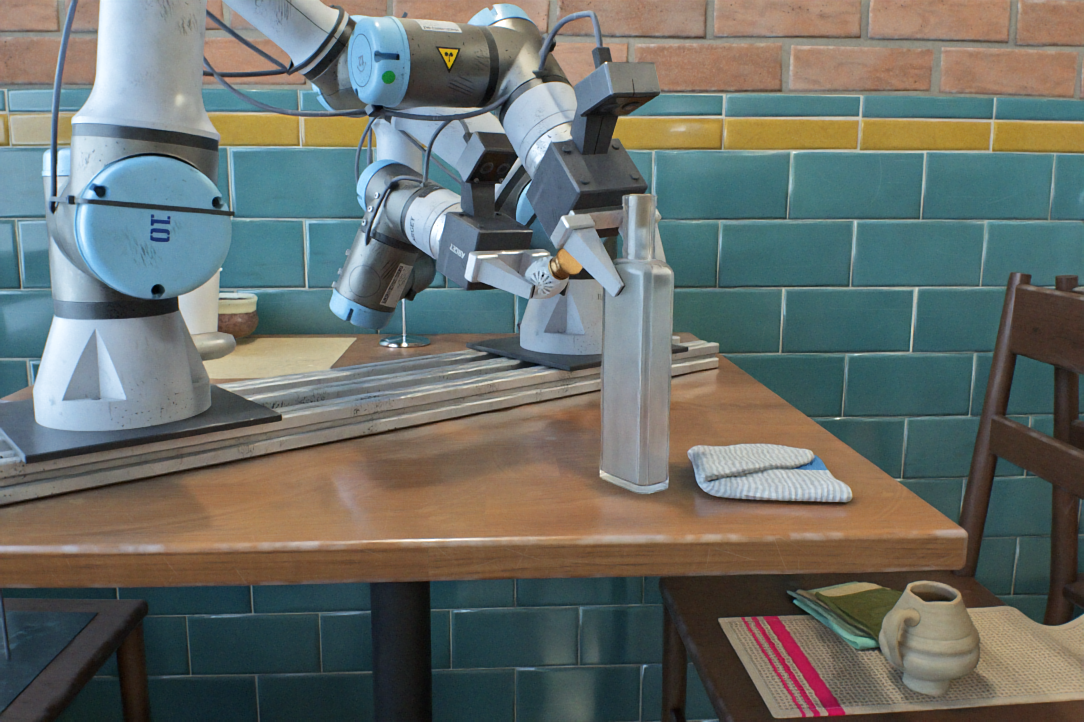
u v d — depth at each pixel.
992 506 1.439
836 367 1.385
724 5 1.287
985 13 1.309
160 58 0.562
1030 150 1.346
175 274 0.565
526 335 1.000
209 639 1.399
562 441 0.766
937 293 1.375
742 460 0.671
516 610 1.422
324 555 0.548
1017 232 1.366
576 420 0.836
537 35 0.716
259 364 1.092
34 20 1.236
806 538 0.565
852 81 1.316
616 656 1.444
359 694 1.430
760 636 1.019
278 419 0.711
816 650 0.988
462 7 1.266
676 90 1.304
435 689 1.435
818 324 1.372
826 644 1.001
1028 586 1.466
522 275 0.800
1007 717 0.862
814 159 1.330
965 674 0.872
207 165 0.587
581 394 0.941
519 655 1.434
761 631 1.030
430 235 0.816
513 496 0.629
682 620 1.063
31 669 0.938
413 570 0.553
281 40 0.717
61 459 0.626
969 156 1.342
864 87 1.319
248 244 1.303
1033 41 1.320
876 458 1.414
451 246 0.792
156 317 0.688
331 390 0.823
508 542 0.555
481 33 0.682
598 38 0.616
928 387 1.399
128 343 0.670
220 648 1.403
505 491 0.640
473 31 0.680
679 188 1.325
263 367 1.074
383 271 0.881
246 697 1.420
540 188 0.666
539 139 0.664
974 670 0.945
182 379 0.695
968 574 1.181
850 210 1.345
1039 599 1.472
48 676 0.927
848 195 1.342
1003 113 1.334
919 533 0.570
